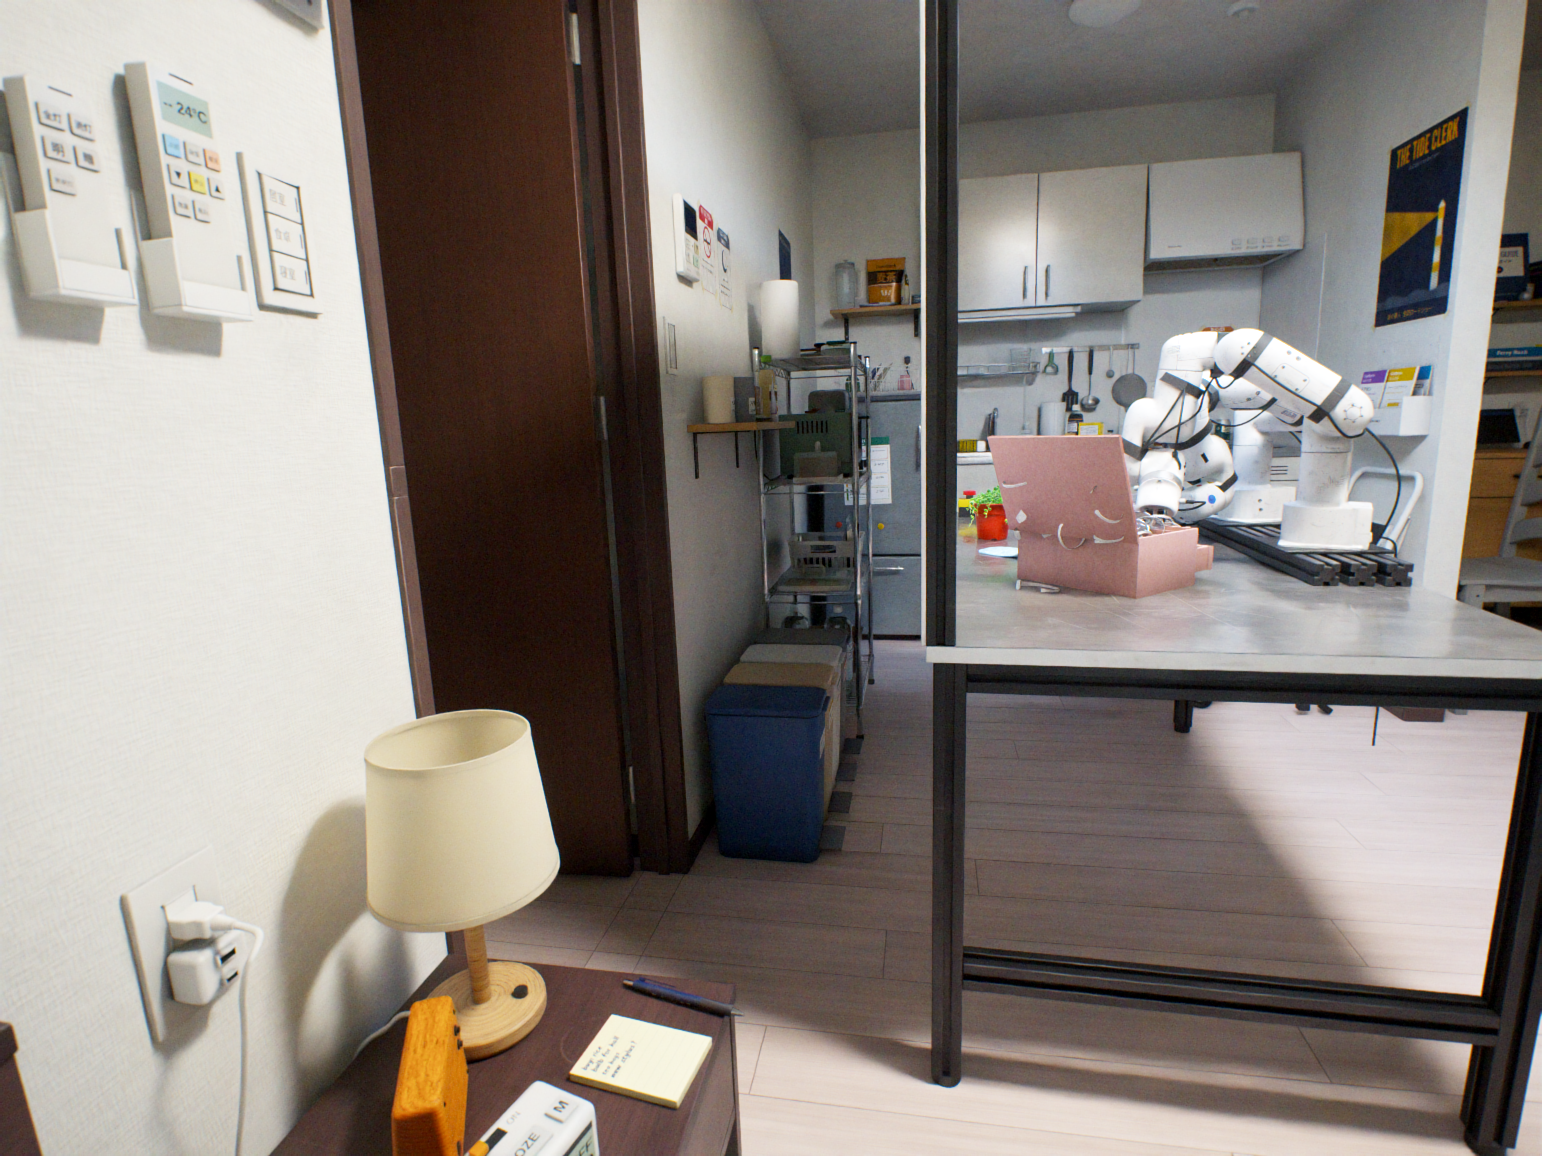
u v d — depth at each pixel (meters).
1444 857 1.791
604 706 1.751
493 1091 0.691
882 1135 1.152
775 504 2.988
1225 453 1.693
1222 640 1.060
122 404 0.550
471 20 1.509
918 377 3.747
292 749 0.702
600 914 1.711
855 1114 1.189
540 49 1.501
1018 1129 1.152
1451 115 2.323
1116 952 1.525
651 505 1.693
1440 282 2.385
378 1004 0.811
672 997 0.790
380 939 0.815
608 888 1.808
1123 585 1.330
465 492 1.702
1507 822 1.926
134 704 0.559
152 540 0.573
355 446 0.780
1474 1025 1.038
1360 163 2.824
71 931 0.515
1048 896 1.713
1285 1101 1.177
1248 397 1.616
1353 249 2.878
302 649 0.713
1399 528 2.479
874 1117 1.183
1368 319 2.783
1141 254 3.425
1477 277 2.297
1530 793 0.994
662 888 1.801
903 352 4.017
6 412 0.479
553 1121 0.574
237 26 0.640
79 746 0.522
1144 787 2.192
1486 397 3.580
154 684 0.574
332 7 0.737
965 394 4.002
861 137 3.863
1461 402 2.367
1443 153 2.363
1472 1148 1.082
